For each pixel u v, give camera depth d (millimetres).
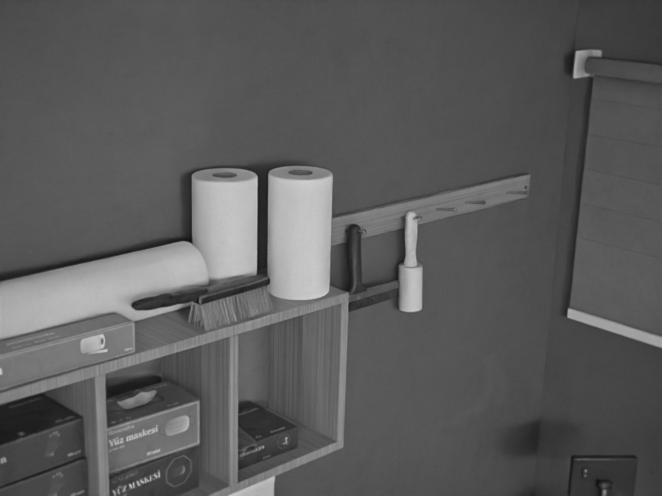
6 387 1553
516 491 2977
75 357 1622
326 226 1937
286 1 2011
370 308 2376
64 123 1748
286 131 2085
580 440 2888
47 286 1672
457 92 2412
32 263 1767
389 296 2321
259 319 1857
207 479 1922
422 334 2526
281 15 2010
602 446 2840
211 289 1806
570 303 2803
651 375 2693
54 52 1707
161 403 1827
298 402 2139
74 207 1797
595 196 2693
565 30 2641
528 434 2952
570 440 2913
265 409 2100
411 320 2485
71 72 1736
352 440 2437
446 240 2507
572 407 2888
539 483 3019
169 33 1848
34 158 1725
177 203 1943
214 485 1902
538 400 2948
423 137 2367
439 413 2644
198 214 1884
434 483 2698
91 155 1797
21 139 1702
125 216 1872
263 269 2116
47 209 1763
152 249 1841
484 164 2540
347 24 2132
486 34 2436
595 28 2630
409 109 2315
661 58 2518
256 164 2052
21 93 1684
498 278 2686
